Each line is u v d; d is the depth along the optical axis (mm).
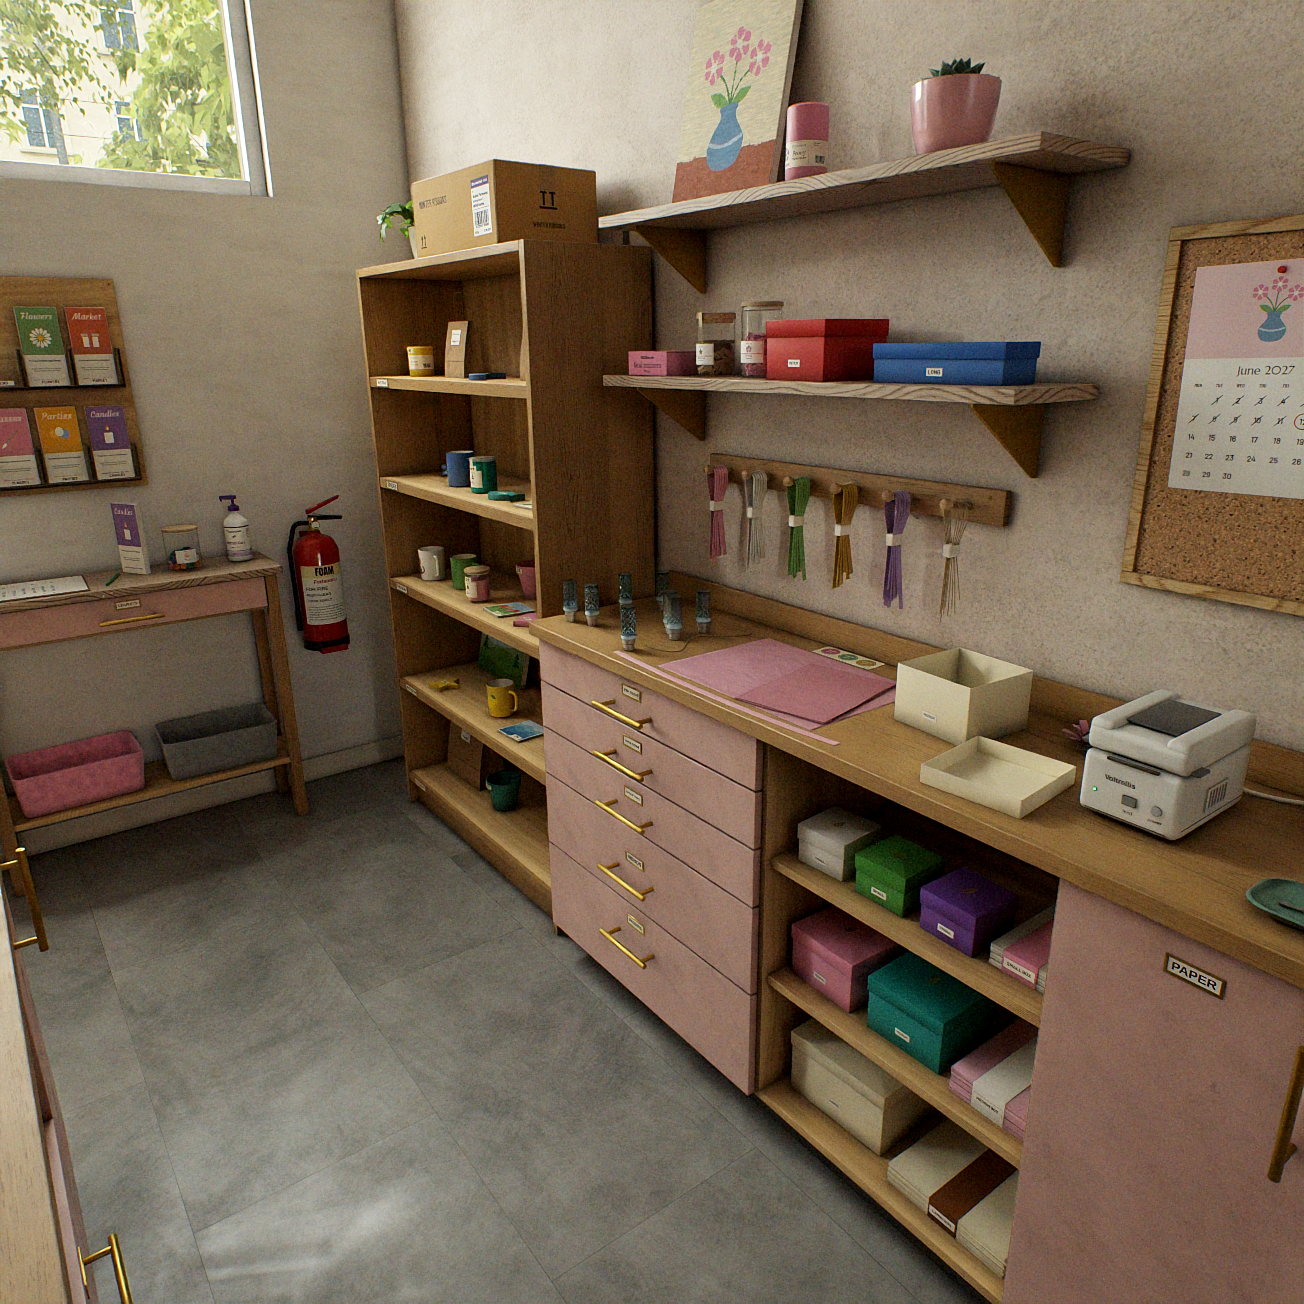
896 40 1602
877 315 1742
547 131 2470
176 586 2784
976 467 1636
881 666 1853
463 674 3169
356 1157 1851
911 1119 1750
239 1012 2258
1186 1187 1138
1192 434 1333
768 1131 1900
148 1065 2094
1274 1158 1001
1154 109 1304
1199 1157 1117
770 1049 1852
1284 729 1322
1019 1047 1536
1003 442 1470
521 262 2033
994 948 1402
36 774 2893
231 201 2875
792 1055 1846
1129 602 1465
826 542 1954
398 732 3636
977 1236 1509
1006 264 1521
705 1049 1956
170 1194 1774
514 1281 1602
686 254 2046
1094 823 1244
